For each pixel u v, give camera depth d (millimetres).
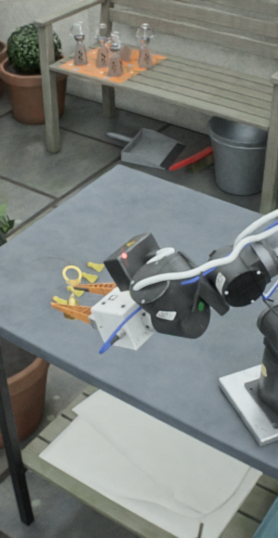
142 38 2879
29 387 1793
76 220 1436
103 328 916
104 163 3134
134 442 1633
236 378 1072
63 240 1383
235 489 1498
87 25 3414
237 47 2872
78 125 3430
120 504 1502
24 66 3277
